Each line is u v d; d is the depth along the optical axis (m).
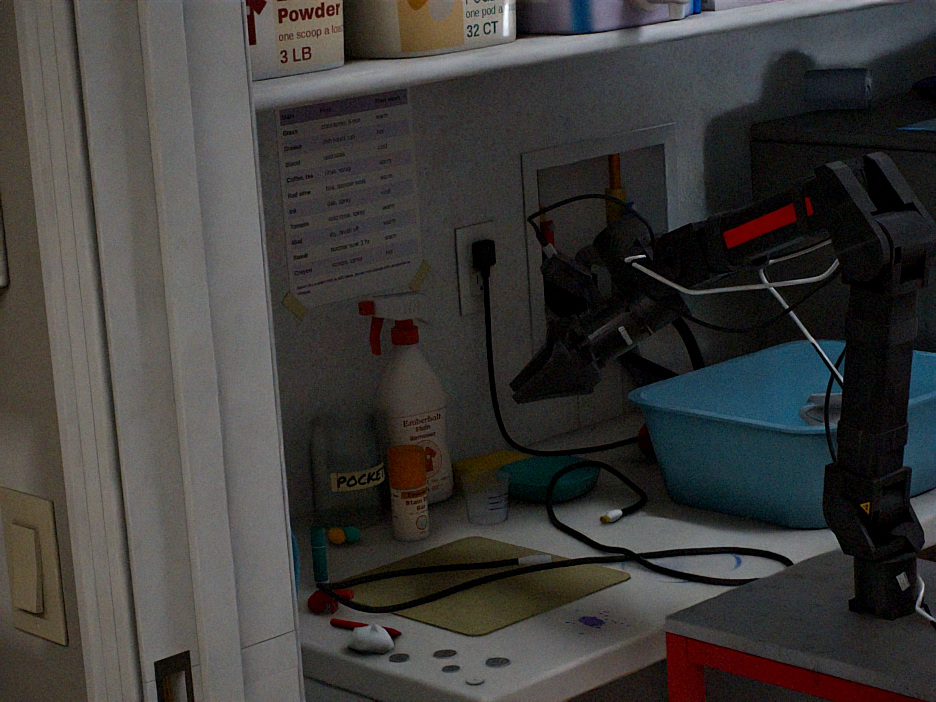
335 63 2.071
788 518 2.747
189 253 1.716
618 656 2.419
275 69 2.024
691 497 2.851
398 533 2.809
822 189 2.271
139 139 1.688
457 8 2.131
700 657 2.368
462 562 2.705
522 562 2.670
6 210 1.757
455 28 2.133
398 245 3.000
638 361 3.243
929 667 2.206
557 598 2.561
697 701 2.401
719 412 2.987
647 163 3.342
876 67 3.625
